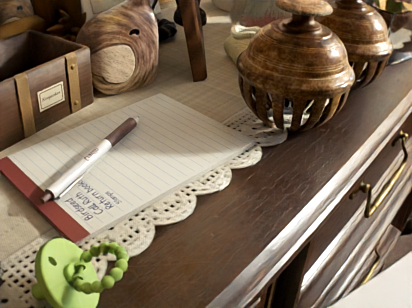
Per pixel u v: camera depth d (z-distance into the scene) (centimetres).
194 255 31.5
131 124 42.4
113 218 33.2
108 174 37.5
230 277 29.9
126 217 33.8
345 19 47.6
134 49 48.0
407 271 35.4
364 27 47.4
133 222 33.7
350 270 65.3
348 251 64.6
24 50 49.2
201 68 52.4
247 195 37.0
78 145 40.8
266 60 40.5
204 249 32.0
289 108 49.1
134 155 39.8
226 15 75.0
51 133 43.2
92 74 47.5
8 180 36.5
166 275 29.8
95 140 41.5
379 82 56.5
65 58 42.8
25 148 41.0
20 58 49.2
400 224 100.4
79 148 40.4
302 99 40.1
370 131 46.2
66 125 44.5
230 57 60.0
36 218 33.4
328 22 48.3
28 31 48.9
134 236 32.5
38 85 41.2
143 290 28.7
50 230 32.5
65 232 31.6
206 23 71.1
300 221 35.2
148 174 37.7
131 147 40.8
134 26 47.0
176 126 44.1
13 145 41.3
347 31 47.5
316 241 54.8
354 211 66.8
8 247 30.8
